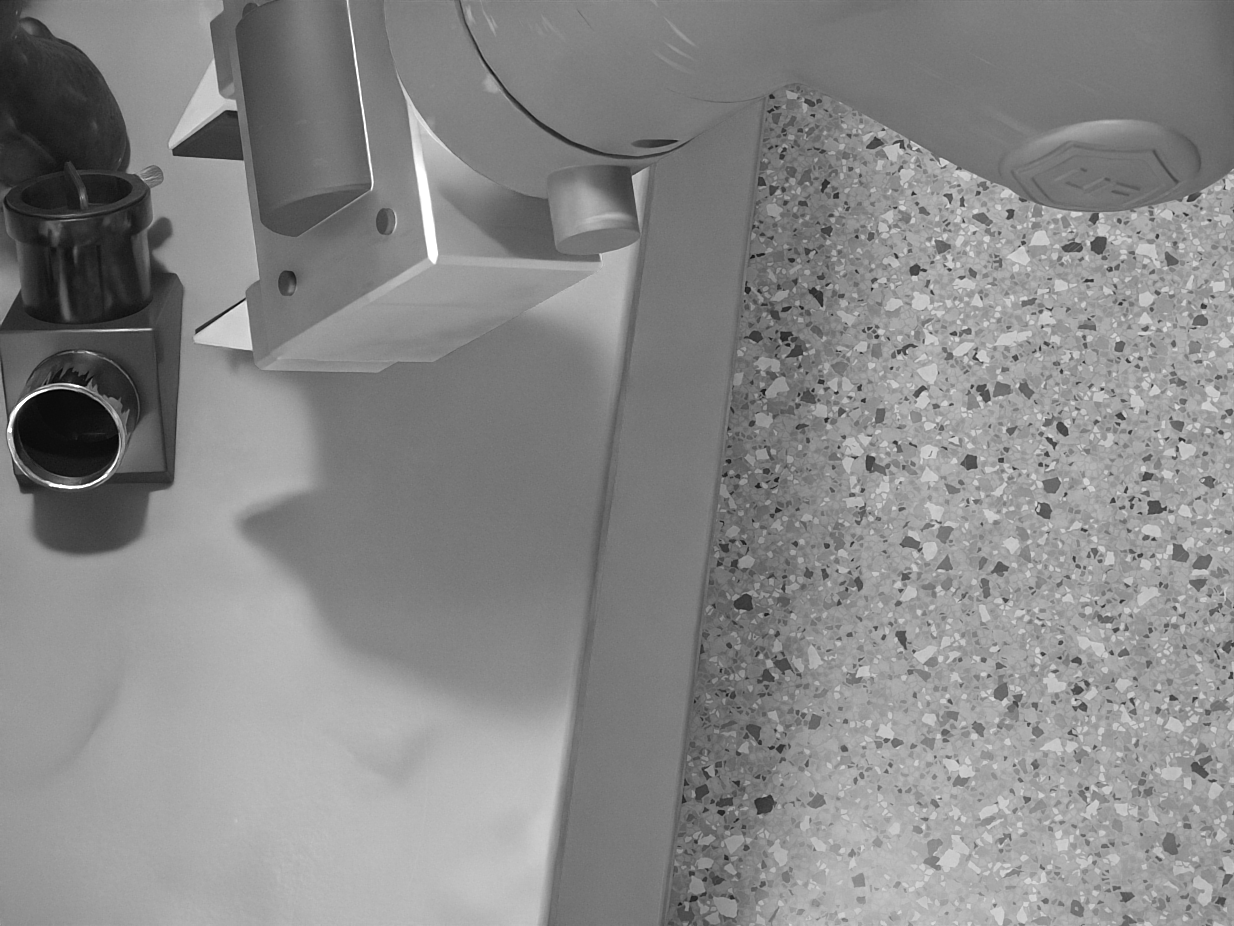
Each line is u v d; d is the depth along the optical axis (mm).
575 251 719
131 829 882
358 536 909
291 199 747
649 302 1498
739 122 1528
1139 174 681
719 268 1502
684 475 1467
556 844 876
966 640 1747
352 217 753
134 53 965
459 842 876
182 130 844
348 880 874
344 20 754
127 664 898
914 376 1802
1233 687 1732
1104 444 1784
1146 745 1723
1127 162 676
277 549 908
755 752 1730
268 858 877
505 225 739
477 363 926
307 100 748
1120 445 1783
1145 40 656
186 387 927
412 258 732
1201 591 1752
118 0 972
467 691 891
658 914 1397
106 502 915
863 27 644
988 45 650
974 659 1743
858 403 1798
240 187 948
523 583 902
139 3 971
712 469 1467
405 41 708
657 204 1515
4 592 907
